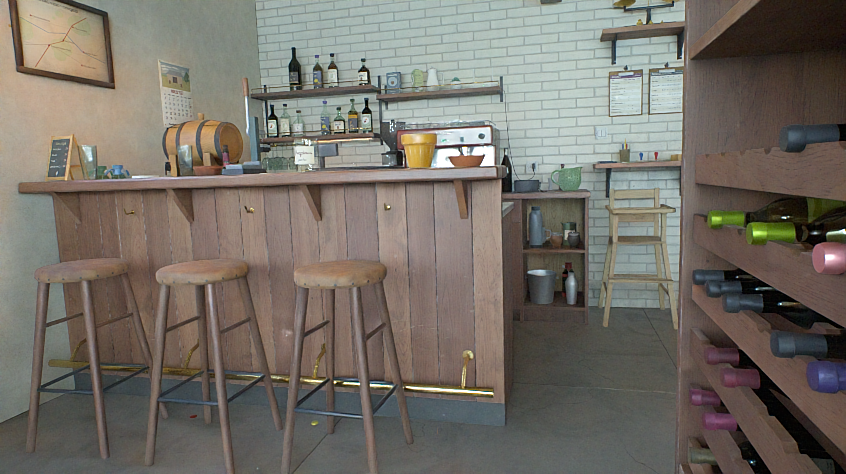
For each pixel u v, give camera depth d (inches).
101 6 116.72
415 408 91.25
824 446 30.43
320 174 83.20
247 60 170.82
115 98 120.37
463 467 76.05
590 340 129.70
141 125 127.82
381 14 165.49
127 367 97.76
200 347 88.61
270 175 85.35
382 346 91.17
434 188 85.51
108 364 94.73
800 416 33.49
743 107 43.00
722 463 37.00
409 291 88.81
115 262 86.76
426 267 87.49
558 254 160.73
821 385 21.46
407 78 165.97
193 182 88.91
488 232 84.27
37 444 87.06
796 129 24.20
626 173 153.92
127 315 89.35
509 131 160.46
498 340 86.05
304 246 92.40
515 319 148.65
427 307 88.31
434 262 87.05
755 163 30.45
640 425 86.54
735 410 34.16
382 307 78.53
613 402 95.27
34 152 101.79
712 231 39.26
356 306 70.37
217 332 76.18
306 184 84.45
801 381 24.67
